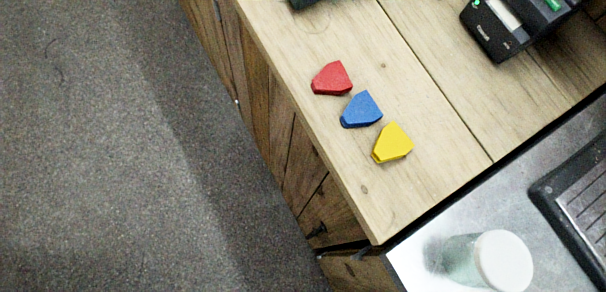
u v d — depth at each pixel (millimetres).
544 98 544
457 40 561
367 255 550
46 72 1379
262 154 1232
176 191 1291
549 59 572
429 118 505
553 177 474
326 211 673
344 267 769
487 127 512
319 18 540
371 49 533
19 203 1208
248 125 1215
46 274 1148
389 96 509
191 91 1435
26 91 1343
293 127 604
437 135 497
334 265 885
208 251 1235
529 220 471
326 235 793
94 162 1287
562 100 547
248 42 621
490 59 556
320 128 476
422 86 522
